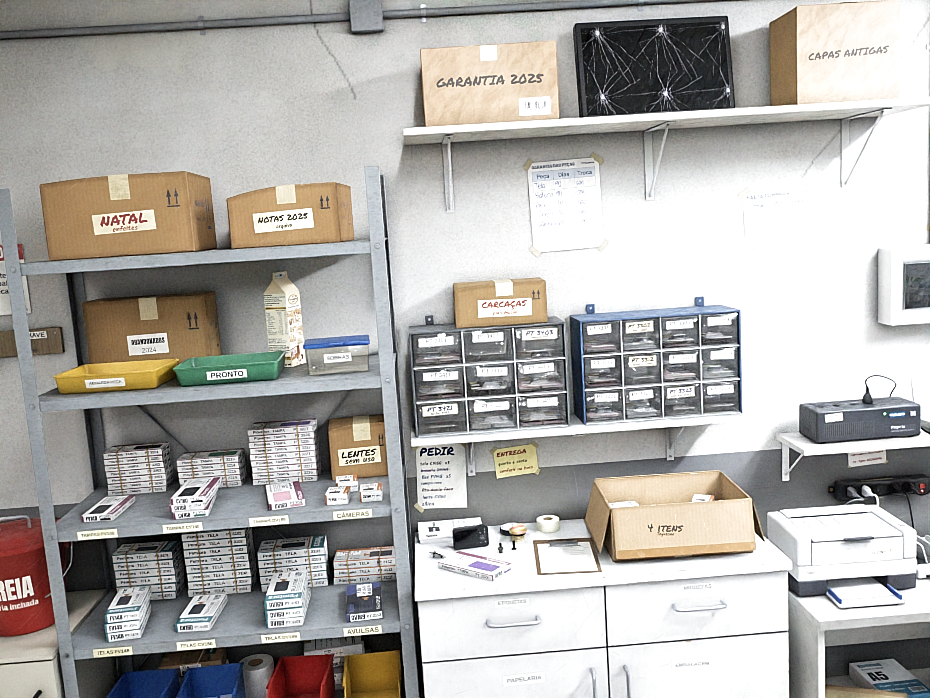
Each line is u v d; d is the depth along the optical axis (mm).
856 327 2687
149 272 2550
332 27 2480
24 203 2503
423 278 2595
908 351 2707
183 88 2482
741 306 2659
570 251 2607
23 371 2174
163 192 2184
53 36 2434
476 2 2491
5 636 2384
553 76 2280
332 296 2588
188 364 2375
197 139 2504
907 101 2318
